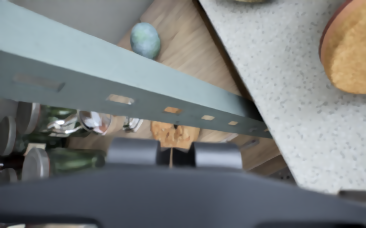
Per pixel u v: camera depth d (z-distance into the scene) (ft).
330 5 0.703
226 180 0.193
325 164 0.664
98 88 0.454
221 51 1.166
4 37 0.330
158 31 1.429
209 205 0.195
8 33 0.338
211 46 1.168
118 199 0.189
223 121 0.833
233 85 1.066
